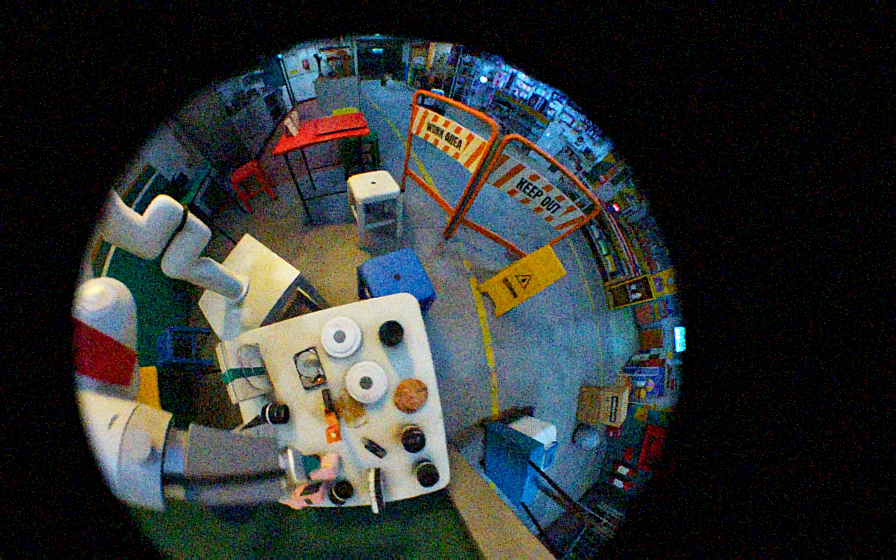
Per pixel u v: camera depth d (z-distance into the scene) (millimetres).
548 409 1072
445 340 1140
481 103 1547
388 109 1634
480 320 1154
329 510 617
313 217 1252
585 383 1085
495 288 1038
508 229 1253
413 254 725
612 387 713
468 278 1188
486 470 877
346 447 391
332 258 1204
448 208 972
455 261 1202
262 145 1392
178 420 841
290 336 419
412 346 416
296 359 411
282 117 1598
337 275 1189
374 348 416
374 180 789
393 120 1533
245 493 68
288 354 415
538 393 1091
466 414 1087
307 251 1213
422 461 374
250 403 401
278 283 505
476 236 1232
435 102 1668
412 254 725
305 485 372
